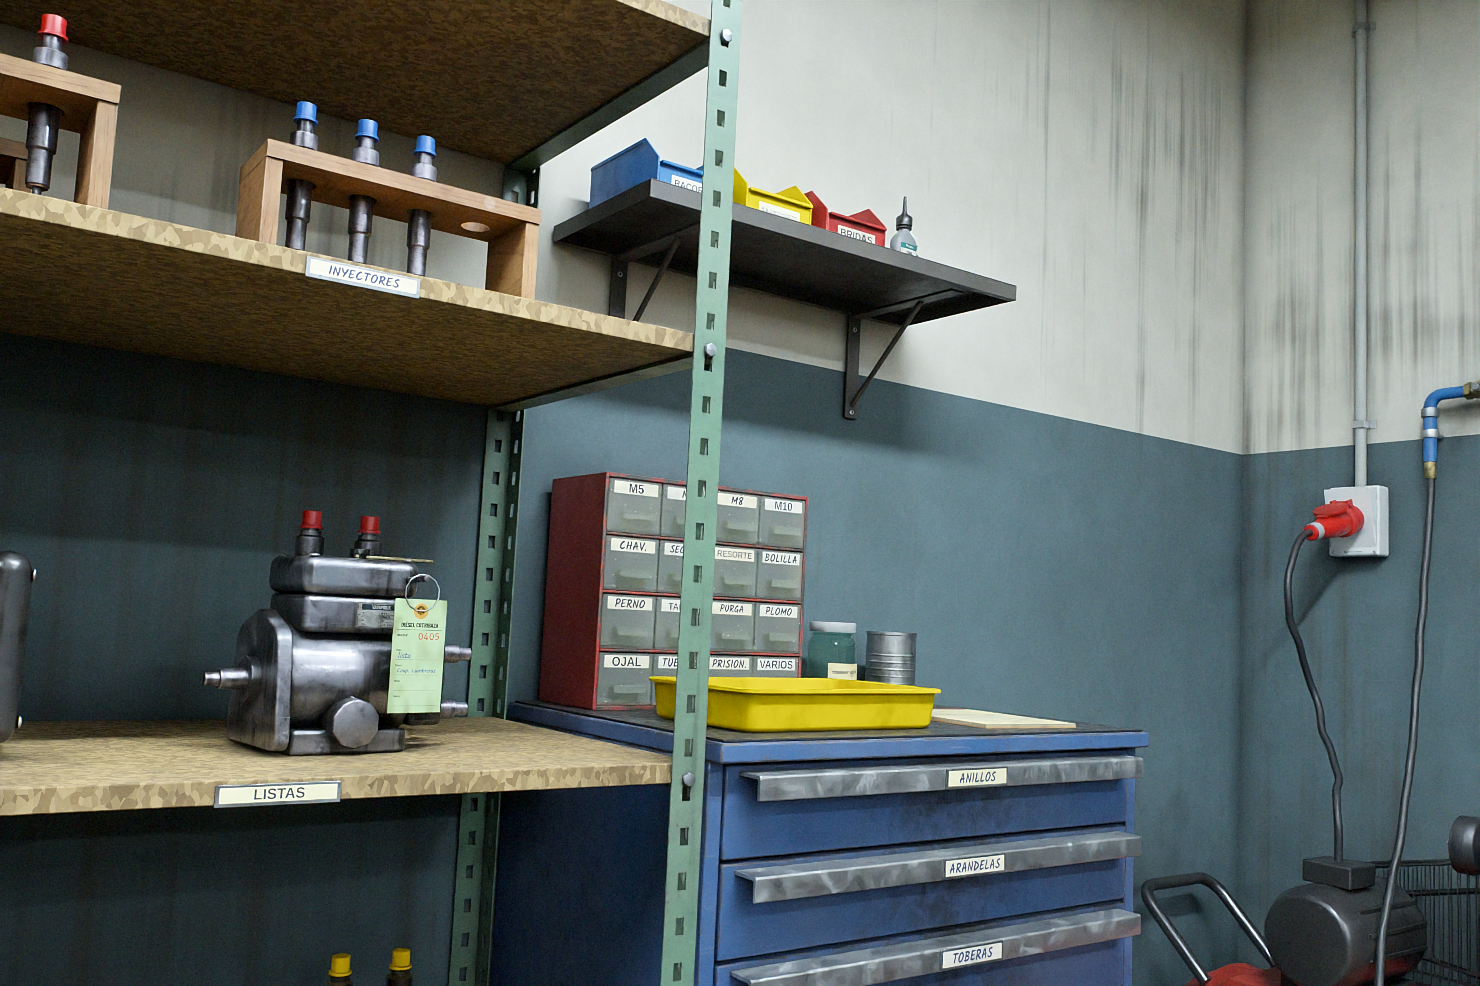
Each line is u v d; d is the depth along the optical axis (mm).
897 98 1962
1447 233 2213
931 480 1967
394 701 1062
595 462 1600
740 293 1755
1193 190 2443
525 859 1431
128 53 1268
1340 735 2285
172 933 1274
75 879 1224
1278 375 2454
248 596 1335
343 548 1399
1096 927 1418
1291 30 2502
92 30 1219
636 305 1649
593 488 1454
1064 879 1440
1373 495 2226
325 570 1056
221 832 1307
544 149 1467
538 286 1563
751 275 1752
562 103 1341
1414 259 2257
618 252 1629
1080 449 2194
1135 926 1461
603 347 1139
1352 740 2266
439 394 1439
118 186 1277
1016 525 2083
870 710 1318
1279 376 2452
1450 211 2213
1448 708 2136
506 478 1517
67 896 1219
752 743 1158
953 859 1284
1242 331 2524
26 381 1219
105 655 1249
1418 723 2175
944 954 1269
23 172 1036
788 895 1154
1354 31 2369
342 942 1377
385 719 1095
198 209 1323
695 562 1128
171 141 1310
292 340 1175
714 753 1144
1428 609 2179
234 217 1345
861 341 1890
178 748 1045
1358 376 2300
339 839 1381
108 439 1260
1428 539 2123
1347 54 2399
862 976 1203
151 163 1297
